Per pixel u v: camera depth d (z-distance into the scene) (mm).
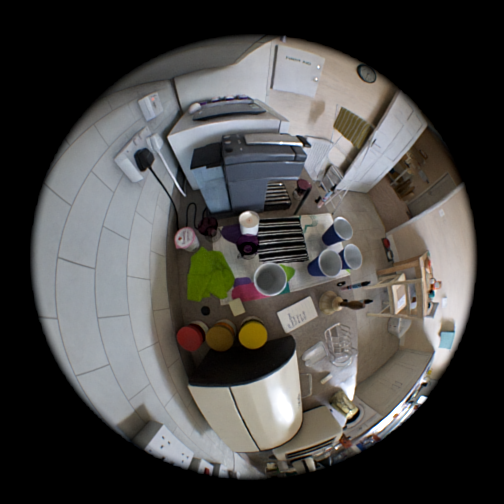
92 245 96
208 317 356
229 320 340
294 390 204
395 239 1337
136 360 123
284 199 456
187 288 364
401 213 1754
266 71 174
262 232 421
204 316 356
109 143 76
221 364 231
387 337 1088
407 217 1760
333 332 350
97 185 89
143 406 64
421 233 793
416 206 1570
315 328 355
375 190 1813
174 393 160
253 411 142
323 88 352
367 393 611
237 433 109
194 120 205
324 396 273
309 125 819
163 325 249
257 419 134
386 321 1161
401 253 1241
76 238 63
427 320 566
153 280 258
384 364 938
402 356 745
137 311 179
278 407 159
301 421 179
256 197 349
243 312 355
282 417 148
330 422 140
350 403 182
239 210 398
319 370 312
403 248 1189
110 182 119
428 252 656
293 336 348
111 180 120
